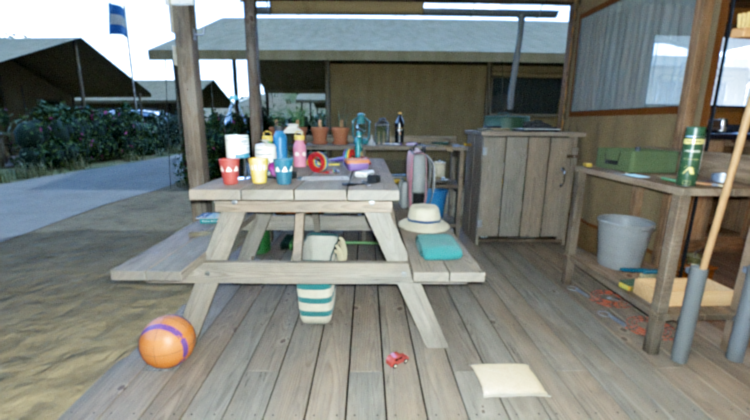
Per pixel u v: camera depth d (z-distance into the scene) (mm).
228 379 1454
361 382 1446
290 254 2855
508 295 2191
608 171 1949
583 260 2193
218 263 1533
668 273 1527
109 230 3458
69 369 1498
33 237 3226
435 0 3172
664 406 1315
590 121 2916
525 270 2569
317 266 1539
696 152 1432
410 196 2198
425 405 1338
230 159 1419
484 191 2978
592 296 2165
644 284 1700
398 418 1268
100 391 1374
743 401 1331
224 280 1550
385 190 1286
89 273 2470
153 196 5068
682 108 1946
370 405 1326
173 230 3484
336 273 1547
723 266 2644
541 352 1646
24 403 1309
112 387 1397
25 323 1837
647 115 2310
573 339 1739
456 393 1387
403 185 2204
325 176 1605
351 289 2261
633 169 1897
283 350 1646
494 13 3405
